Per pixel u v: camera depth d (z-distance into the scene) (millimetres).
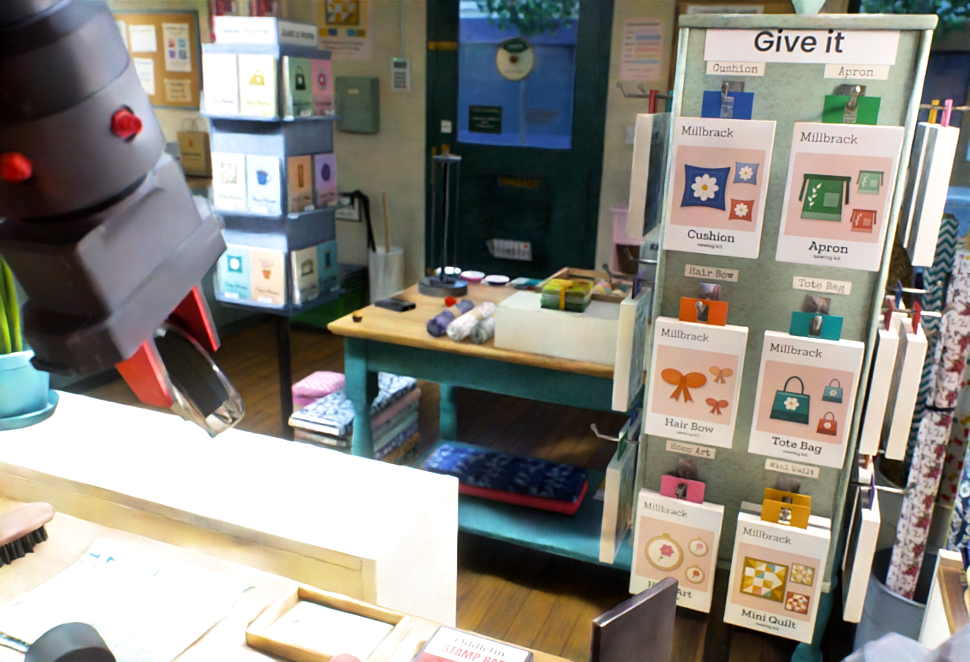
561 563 2501
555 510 2393
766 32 973
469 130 4520
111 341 378
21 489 1084
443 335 2108
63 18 311
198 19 4940
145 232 389
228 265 2612
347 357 2211
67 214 360
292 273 2555
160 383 434
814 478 1102
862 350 983
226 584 845
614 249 4047
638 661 591
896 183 964
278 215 2460
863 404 1105
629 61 4081
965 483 1538
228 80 2413
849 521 1272
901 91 938
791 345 1012
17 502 1017
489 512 2389
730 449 1135
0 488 1101
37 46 303
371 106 4580
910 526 1607
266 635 764
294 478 1064
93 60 322
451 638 769
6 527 885
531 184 4493
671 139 1045
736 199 988
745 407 1110
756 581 1105
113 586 851
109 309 376
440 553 1060
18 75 303
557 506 2386
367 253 4806
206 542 979
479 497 2474
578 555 2196
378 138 4719
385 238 4886
